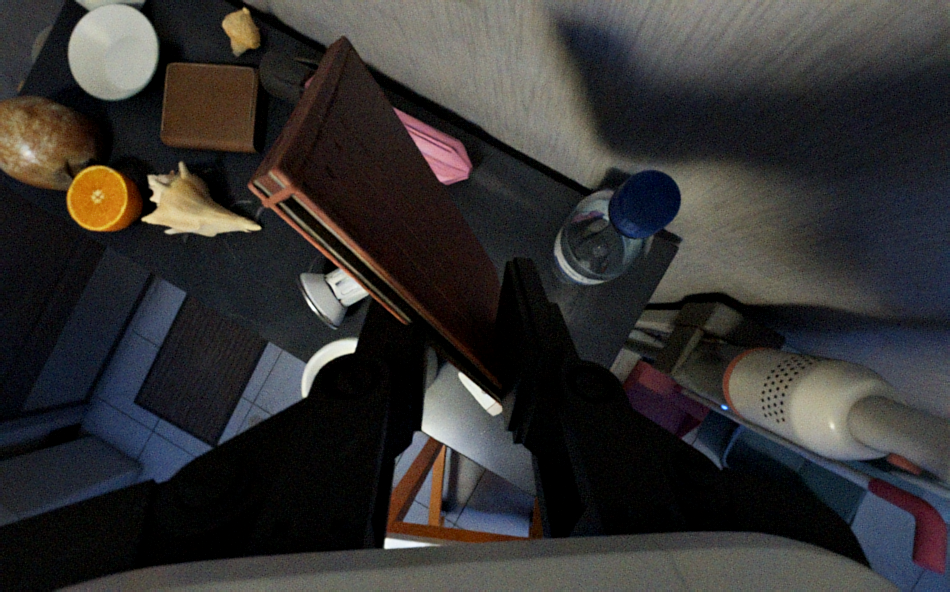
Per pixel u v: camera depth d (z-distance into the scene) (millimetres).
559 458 70
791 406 300
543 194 391
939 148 166
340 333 404
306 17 382
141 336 1362
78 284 1137
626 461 53
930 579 1216
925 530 439
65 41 420
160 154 414
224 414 1340
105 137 415
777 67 170
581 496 52
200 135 393
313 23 387
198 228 383
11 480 1088
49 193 422
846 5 135
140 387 1361
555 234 391
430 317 67
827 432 279
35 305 1064
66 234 1045
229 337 1338
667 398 1167
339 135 62
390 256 61
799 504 60
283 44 406
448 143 354
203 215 382
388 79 421
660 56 198
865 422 259
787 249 312
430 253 81
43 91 422
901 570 1221
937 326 301
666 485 51
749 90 189
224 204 410
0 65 786
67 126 380
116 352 1364
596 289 389
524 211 392
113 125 417
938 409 483
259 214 408
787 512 58
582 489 52
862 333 389
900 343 364
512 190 393
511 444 394
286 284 407
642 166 310
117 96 394
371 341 73
